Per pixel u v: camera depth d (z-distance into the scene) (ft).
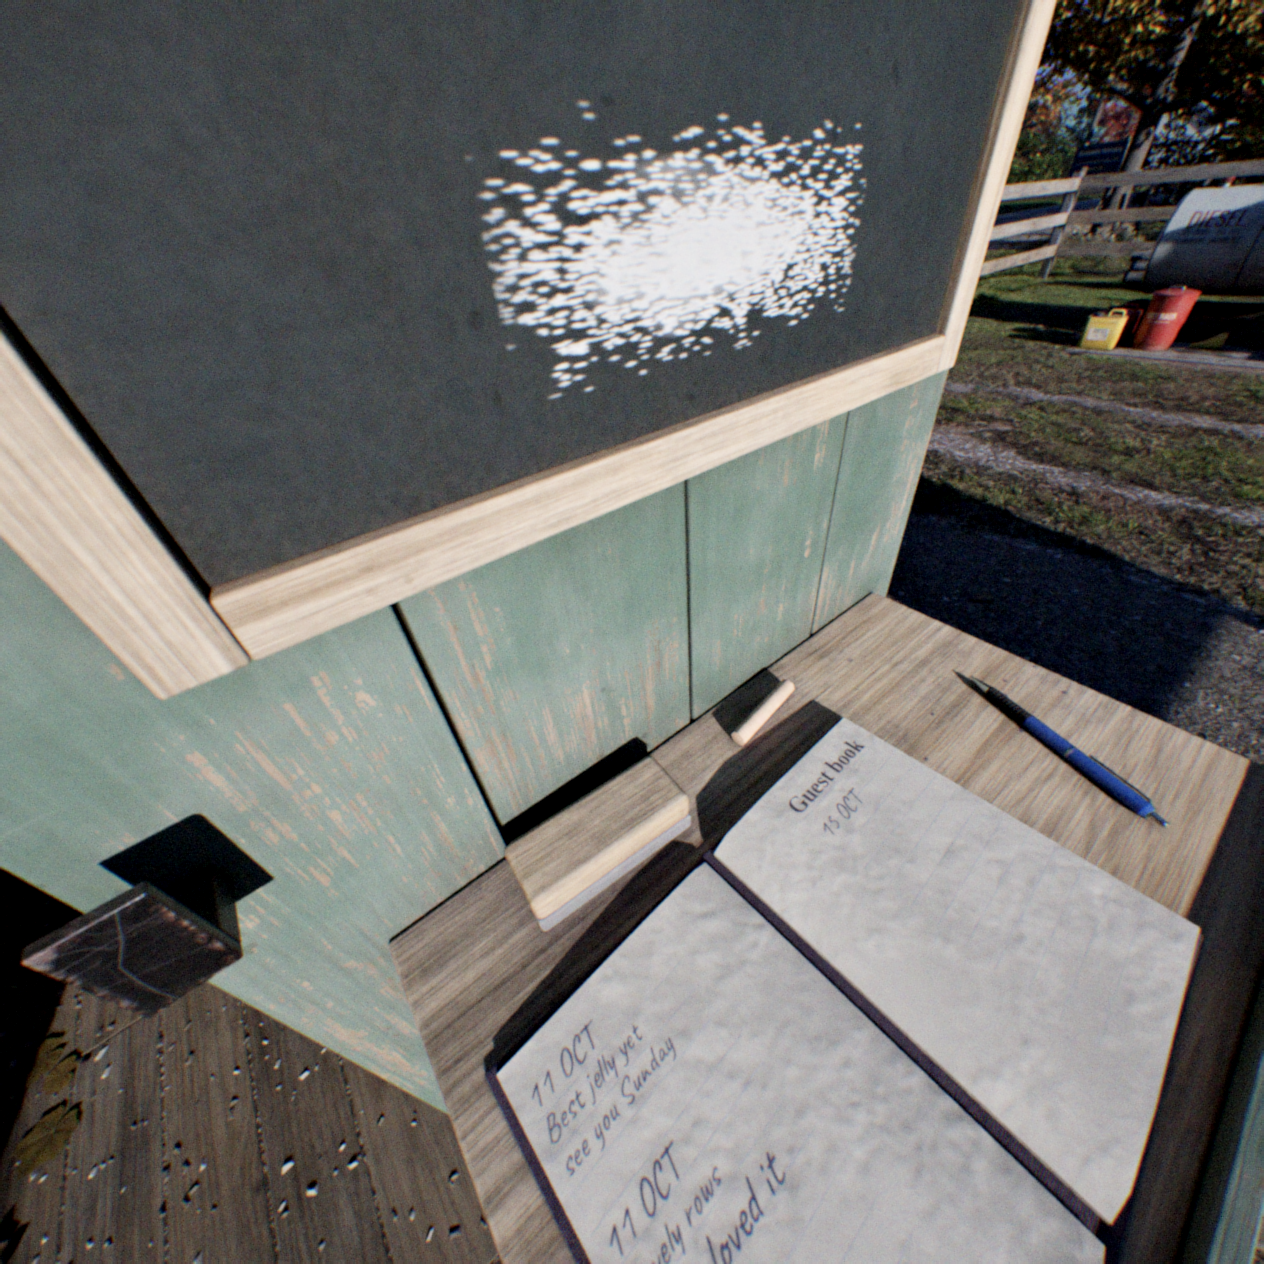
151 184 0.370
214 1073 3.239
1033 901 0.897
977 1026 0.768
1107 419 10.535
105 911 0.509
